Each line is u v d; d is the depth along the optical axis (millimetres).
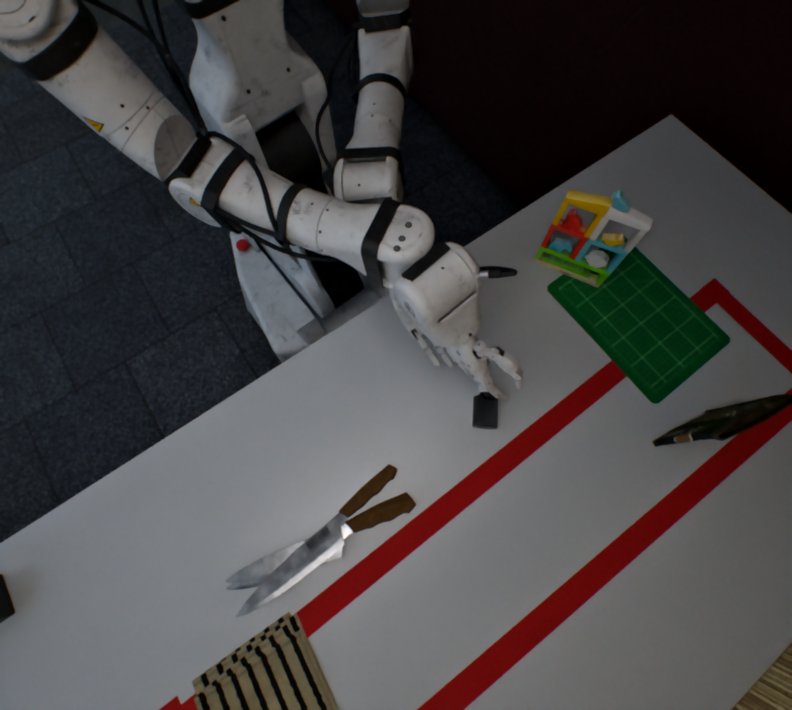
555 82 1295
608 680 596
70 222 1767
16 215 1777
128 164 1870
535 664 602
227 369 1558
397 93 651
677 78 1000
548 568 643
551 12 1177
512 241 837
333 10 2200
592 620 620
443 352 687
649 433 712
